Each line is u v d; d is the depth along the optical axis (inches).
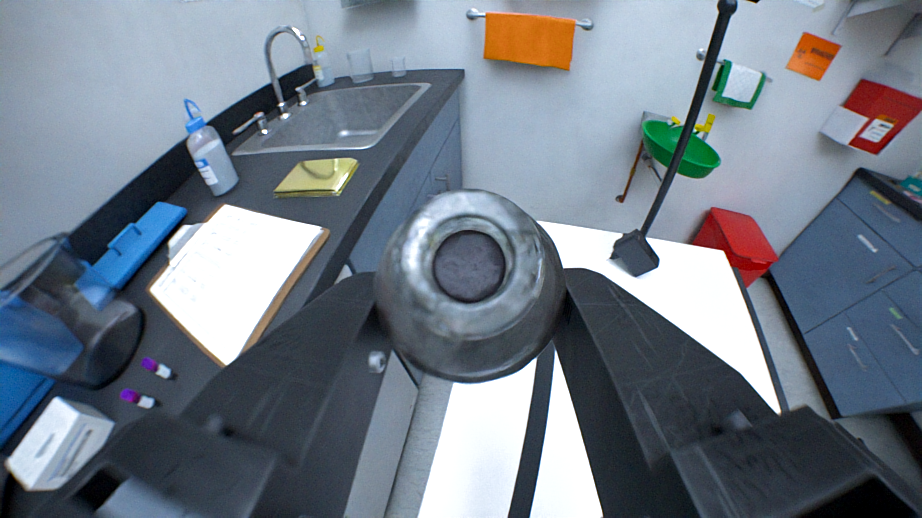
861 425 21.16
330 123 35.11
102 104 11.76
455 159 43.68
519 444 12.69
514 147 45.20
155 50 14.59
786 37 18.49
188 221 16.40
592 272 3.54
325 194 16.70
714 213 38.82
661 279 19.30
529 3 28.17
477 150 47.12
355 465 2.04
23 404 5.23
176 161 19.71
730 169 35.21
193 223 16.15
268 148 23.02
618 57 30.22
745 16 19.31
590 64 32.26
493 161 48.03
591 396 2.25
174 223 15.49
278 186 17.15
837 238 27.99
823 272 30.47
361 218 16.10
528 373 15.60
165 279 12.10
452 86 31.73
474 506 10.39
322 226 14.91
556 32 27.94
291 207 16.31
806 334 32.14
